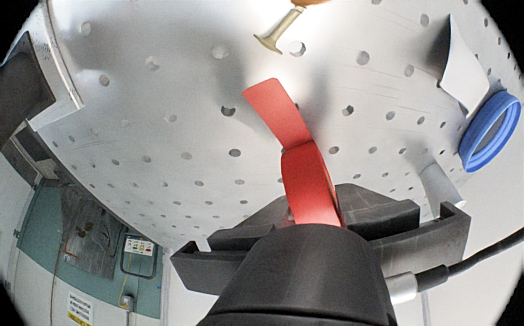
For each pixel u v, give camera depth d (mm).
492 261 143
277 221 107
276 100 138
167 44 94
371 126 160
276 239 55
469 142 143
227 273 76
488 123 99
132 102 126
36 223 1043
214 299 440
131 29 77
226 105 154
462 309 182
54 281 744
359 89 128
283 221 106
